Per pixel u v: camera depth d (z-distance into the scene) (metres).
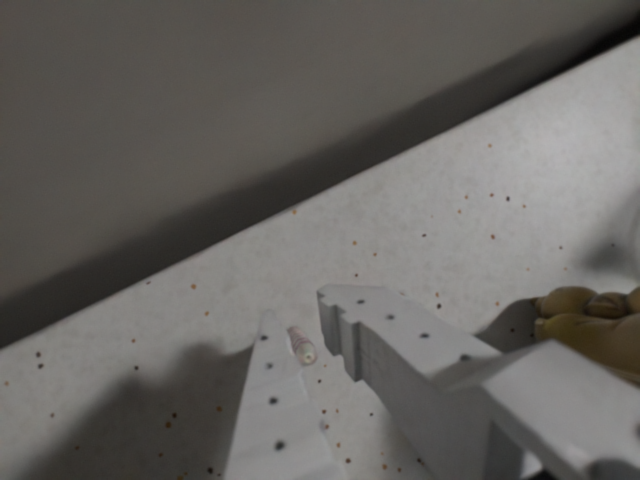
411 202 0.170
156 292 0.153
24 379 0.144
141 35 0.059
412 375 0.080
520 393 0.059
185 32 0.063
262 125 0.113
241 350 0.155
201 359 0.153
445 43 0.123
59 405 0.145
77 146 0.078
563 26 0.173
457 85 0.179
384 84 0.131
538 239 0.175
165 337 0.152
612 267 0.178
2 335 0.202
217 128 0.101
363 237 0.166
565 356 0.065
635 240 0.181
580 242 0.178
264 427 0.072
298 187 0.218
